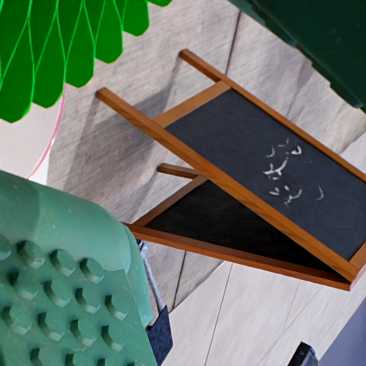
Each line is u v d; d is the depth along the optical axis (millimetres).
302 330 6973
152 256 3267
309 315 6954
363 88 57
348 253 2303
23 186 88
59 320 83
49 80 217
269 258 2370
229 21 2936
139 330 93
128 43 2386
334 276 2286
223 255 2395
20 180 89
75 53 225
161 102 2741
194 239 2478
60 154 2324
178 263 3566
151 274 3125
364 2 58
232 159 2388
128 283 97
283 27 62
